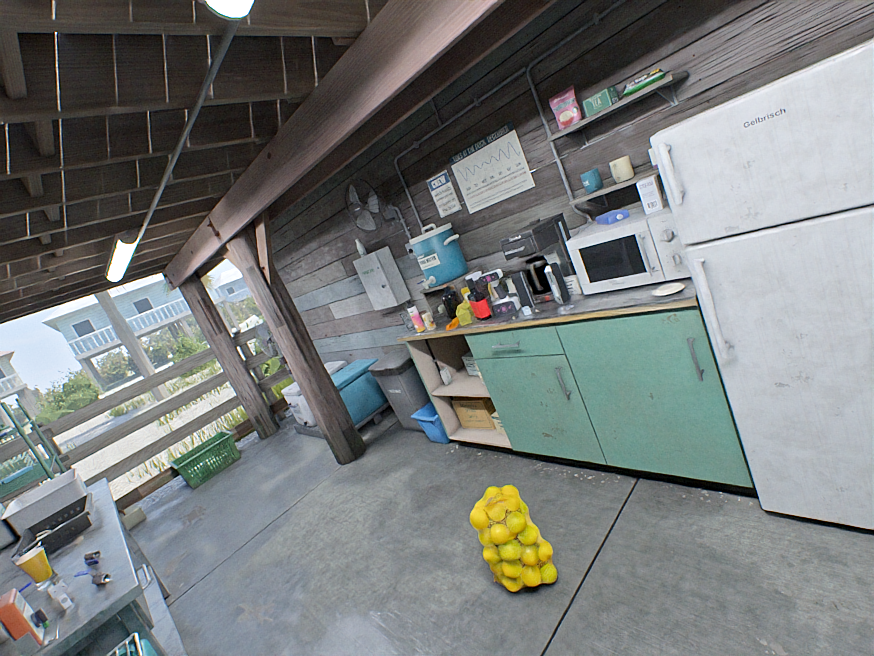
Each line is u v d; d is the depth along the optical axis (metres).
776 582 1.358
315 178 2.435
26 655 1.101
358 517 2.654
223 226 2.949
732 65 1.581
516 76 2.121
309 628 1.971
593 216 2.174
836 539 1.405
